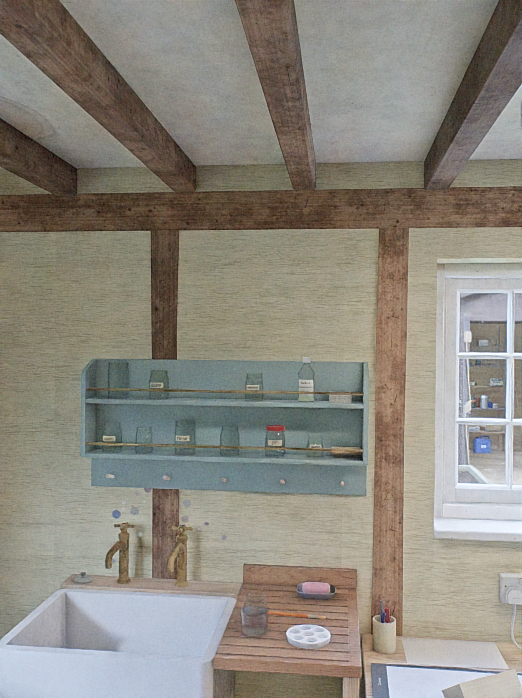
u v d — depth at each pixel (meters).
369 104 1.699
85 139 2.018
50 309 2.369
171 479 2.307
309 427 2.252
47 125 1.889
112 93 1.458
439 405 2.351
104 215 2.336
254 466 2.274
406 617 2.235
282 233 2.275
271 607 2.068
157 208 2.314
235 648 1.790
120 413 2.326
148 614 2.191
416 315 2.226
